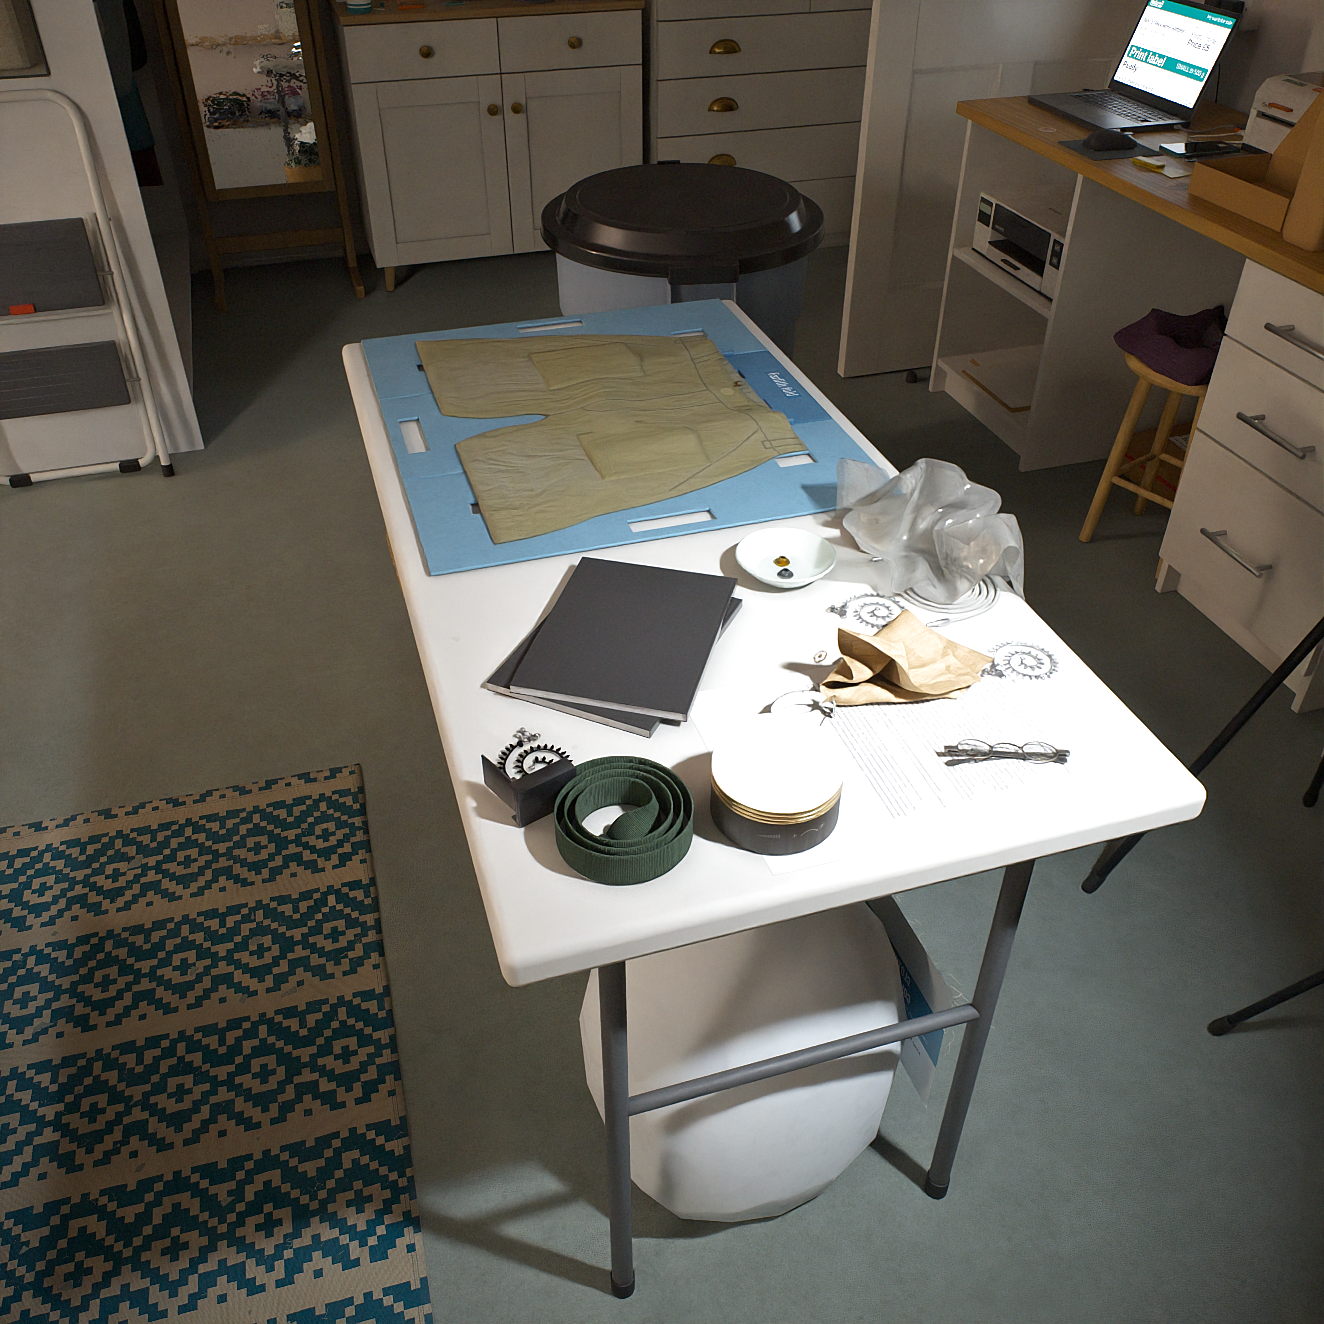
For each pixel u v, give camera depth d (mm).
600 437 1533
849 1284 1441
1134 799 1034
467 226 3893
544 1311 1417
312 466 3044
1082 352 2862
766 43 3826
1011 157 3042
